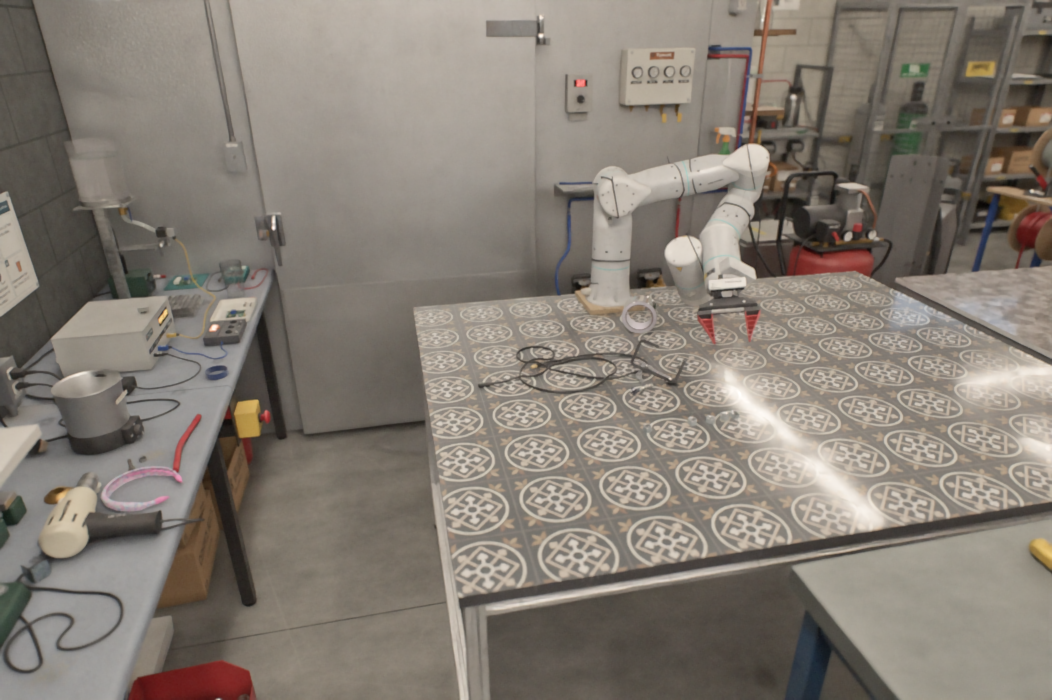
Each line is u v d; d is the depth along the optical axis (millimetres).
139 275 2563
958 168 5763
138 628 1139
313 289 2883
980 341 1951
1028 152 5999
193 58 2517
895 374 1769
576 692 1937
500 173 2852
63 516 1289
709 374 1779
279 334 3030
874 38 5652
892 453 1438
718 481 1354
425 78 2634
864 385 1716
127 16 2419
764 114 3114
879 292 2325
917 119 5311
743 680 1968
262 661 2043
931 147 5449
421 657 2051
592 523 1242
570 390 1692
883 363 1828
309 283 2870
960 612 1024
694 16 2845
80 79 2467
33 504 1441
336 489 2815
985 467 1389
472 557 1164
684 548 1179
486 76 2679
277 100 2553
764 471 1384
